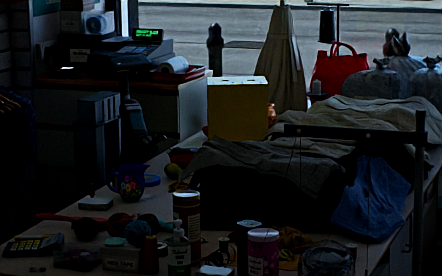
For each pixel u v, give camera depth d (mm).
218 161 3657
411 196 3896
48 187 5617
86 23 5671
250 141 3825
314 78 5485
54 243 3293
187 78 5299
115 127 4945
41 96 5517
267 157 3613
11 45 5558
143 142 4296
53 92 5488
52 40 5674
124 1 6523
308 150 3797
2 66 5500
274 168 3534
